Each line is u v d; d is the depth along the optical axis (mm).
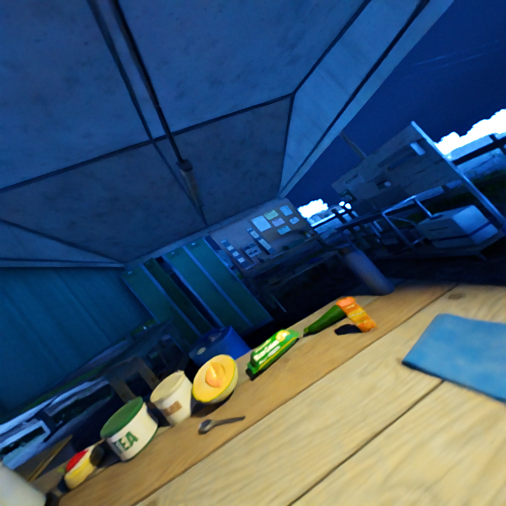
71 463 453
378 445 253
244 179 2201
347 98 1312
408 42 929
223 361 563
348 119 1404
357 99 1268
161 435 467
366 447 257
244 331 2128
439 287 509
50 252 1563
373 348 415
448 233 1620
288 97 1566
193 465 355
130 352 1093
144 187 1657
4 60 545
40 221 1475
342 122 1454
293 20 828
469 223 1533
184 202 2088
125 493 361
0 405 737
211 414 455
